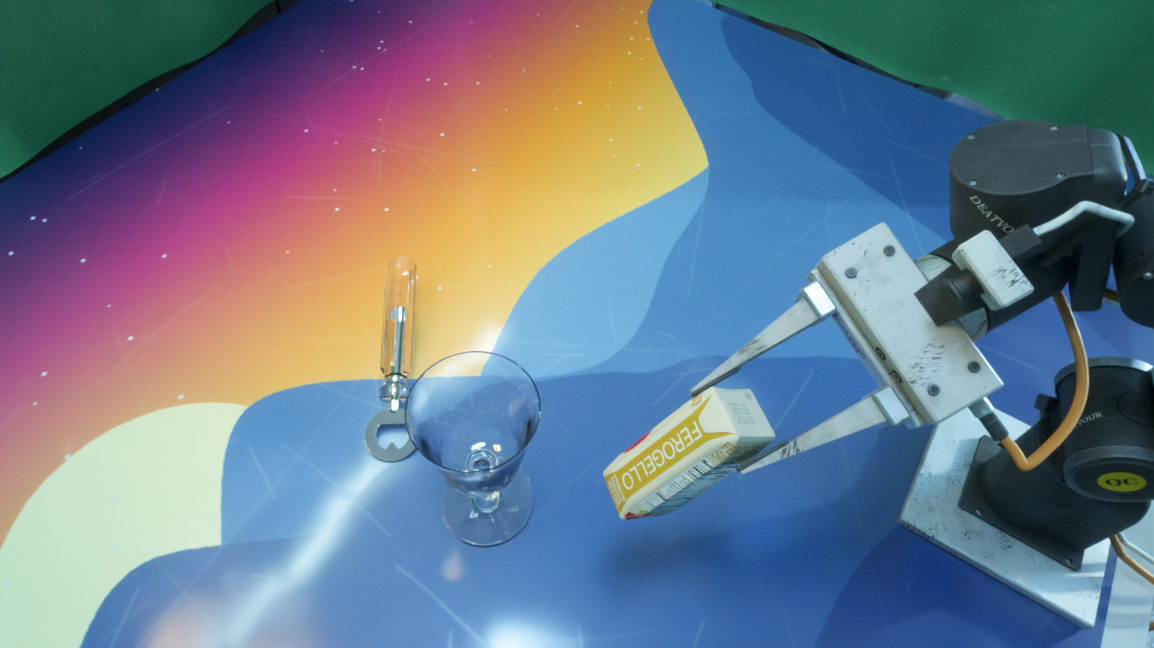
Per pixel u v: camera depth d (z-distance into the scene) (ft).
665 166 2.759
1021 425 2.160
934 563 1.943
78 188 2.523
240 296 2.305
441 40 3.125
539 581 1.856
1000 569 1.908
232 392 2.111
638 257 2.493
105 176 2.563
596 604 1.832
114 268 2.339
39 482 1.930
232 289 2.319
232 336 2.219
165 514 1.900
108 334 2.198
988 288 1.171
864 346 1.391
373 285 2.360
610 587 1.858
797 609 1.854
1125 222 1.207
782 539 1.956
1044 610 1.891
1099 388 1.683
